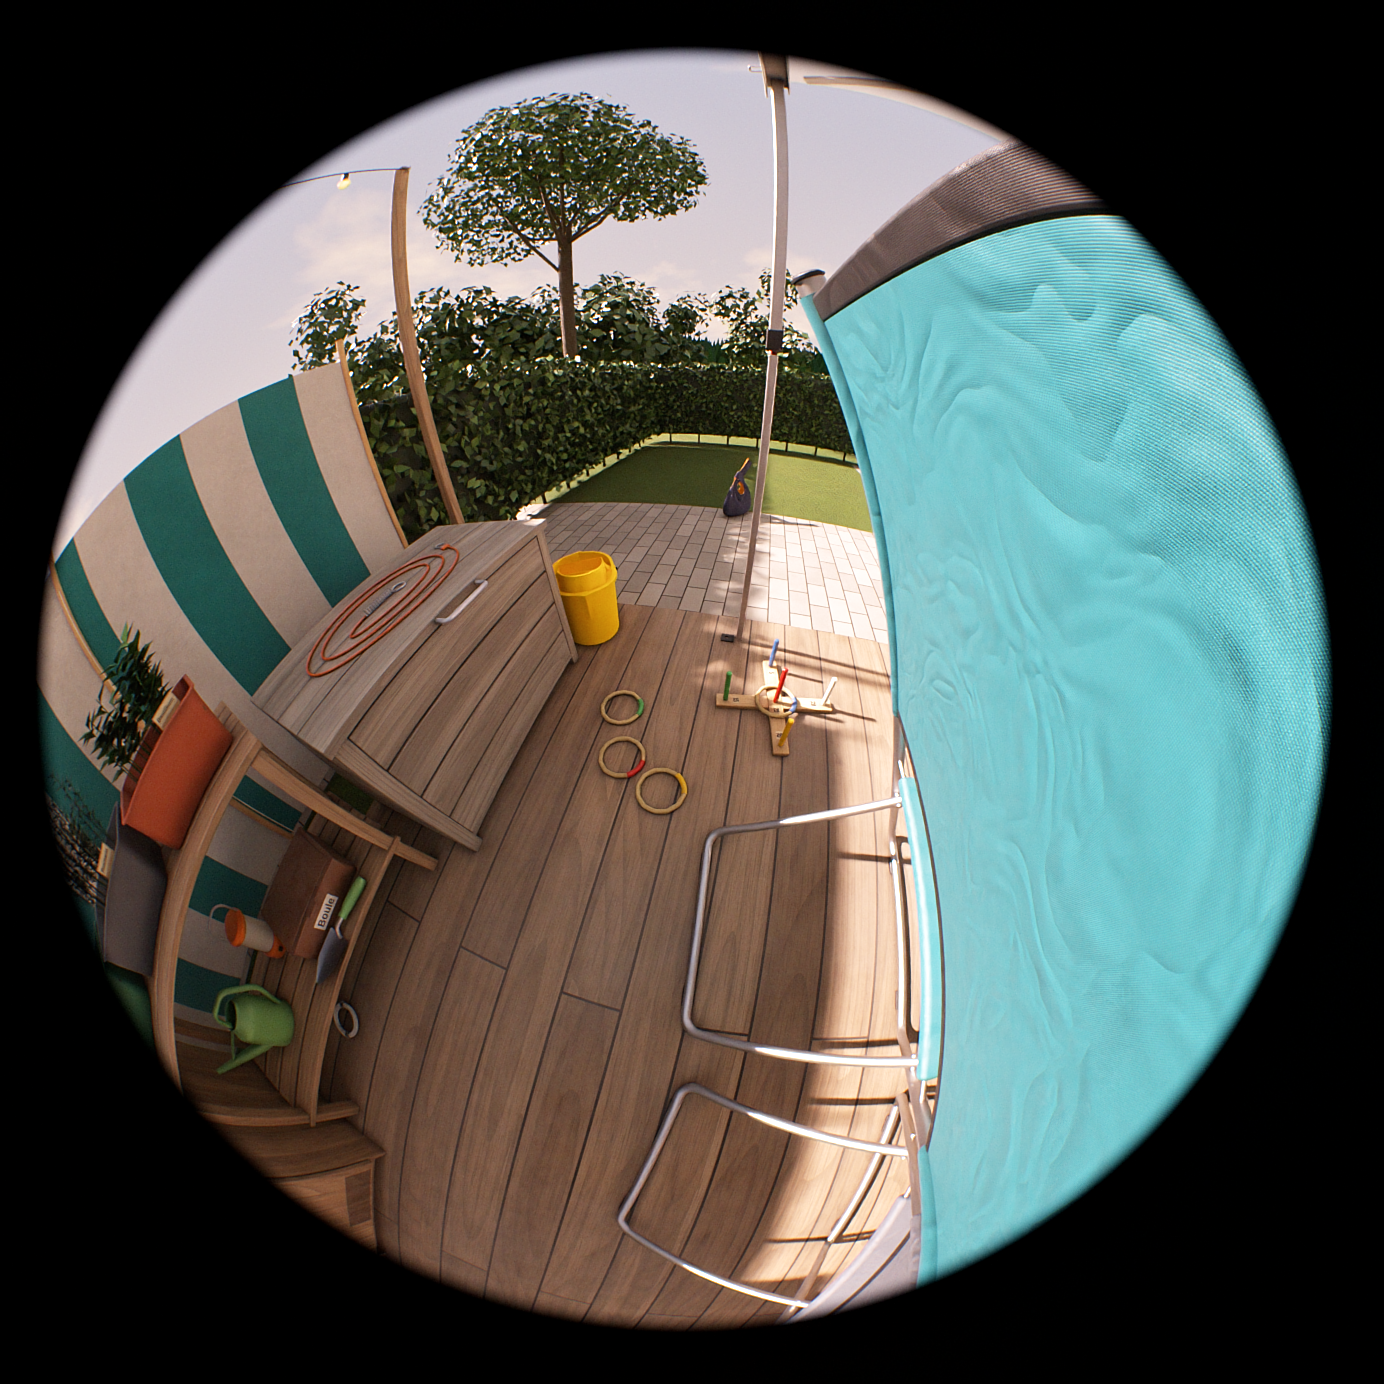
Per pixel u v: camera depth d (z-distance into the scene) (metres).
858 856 0.785
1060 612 0.061
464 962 0.584
